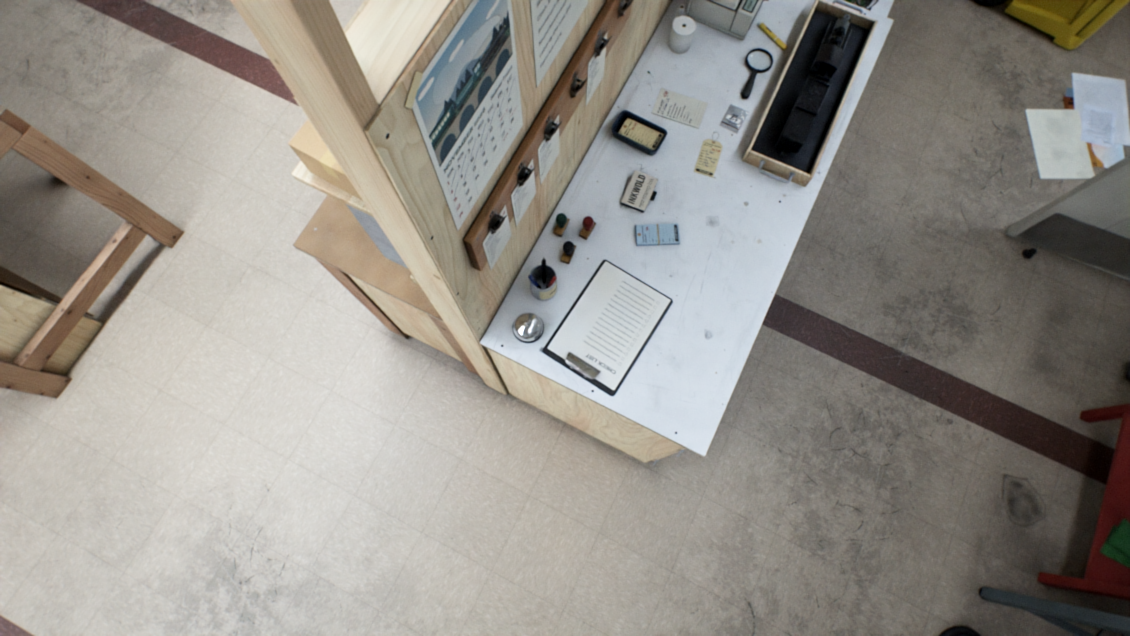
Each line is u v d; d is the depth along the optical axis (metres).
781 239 1.745
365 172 0.826
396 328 2.415
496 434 2.475
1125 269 2.634
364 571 2.324
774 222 1.760
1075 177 2.839
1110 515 2.213
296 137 1.012
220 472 2.419
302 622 2.272
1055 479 2.455
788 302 2.651
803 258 2.711
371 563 2.332
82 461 2.425
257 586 2.305
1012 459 2.475
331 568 2.325
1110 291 2.685
